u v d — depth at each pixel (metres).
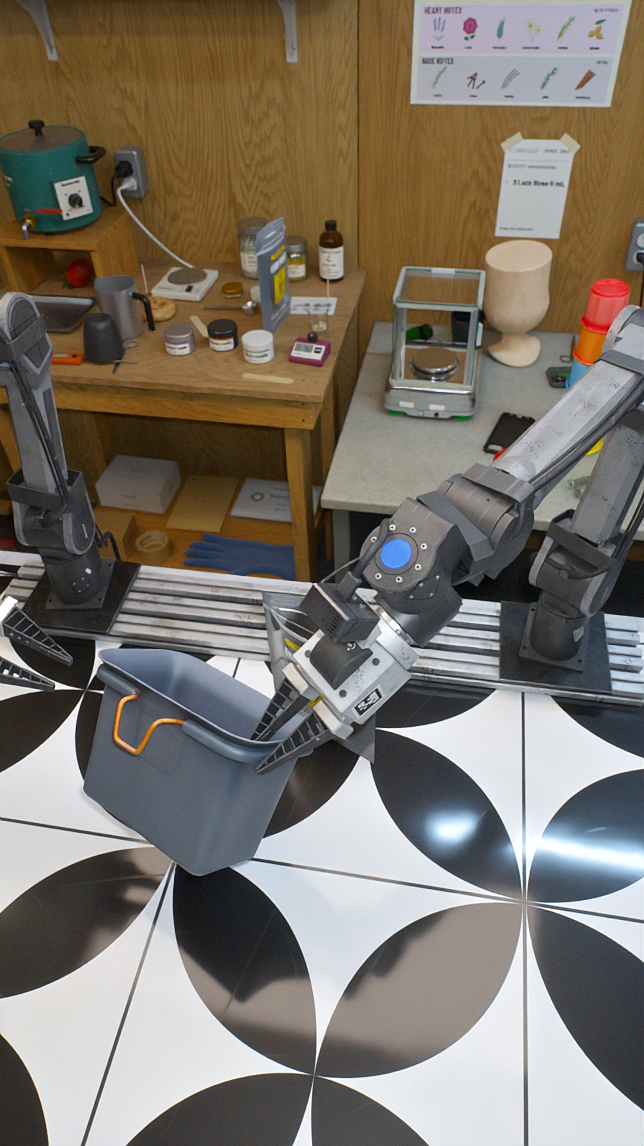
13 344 0.798
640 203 1.730
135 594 1.104
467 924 0.795
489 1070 0.703
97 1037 0.732
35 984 0.767
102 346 1.622
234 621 1.067
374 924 0.798
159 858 0.856
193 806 0.661
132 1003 0.752
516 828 0.867
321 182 1.831
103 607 1.080
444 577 0.584
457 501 0.628
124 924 0.806
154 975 0.770
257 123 1.767
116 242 1.847
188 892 0.828
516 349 1.857
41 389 0.898
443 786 0.907
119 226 1.842
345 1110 0.685
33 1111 0.692
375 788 0.908
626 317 0.735
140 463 2.369
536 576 0.919
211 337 1.661
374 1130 0.674
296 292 1.872
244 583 1.112
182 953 0.784
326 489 1.551
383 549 0.574
